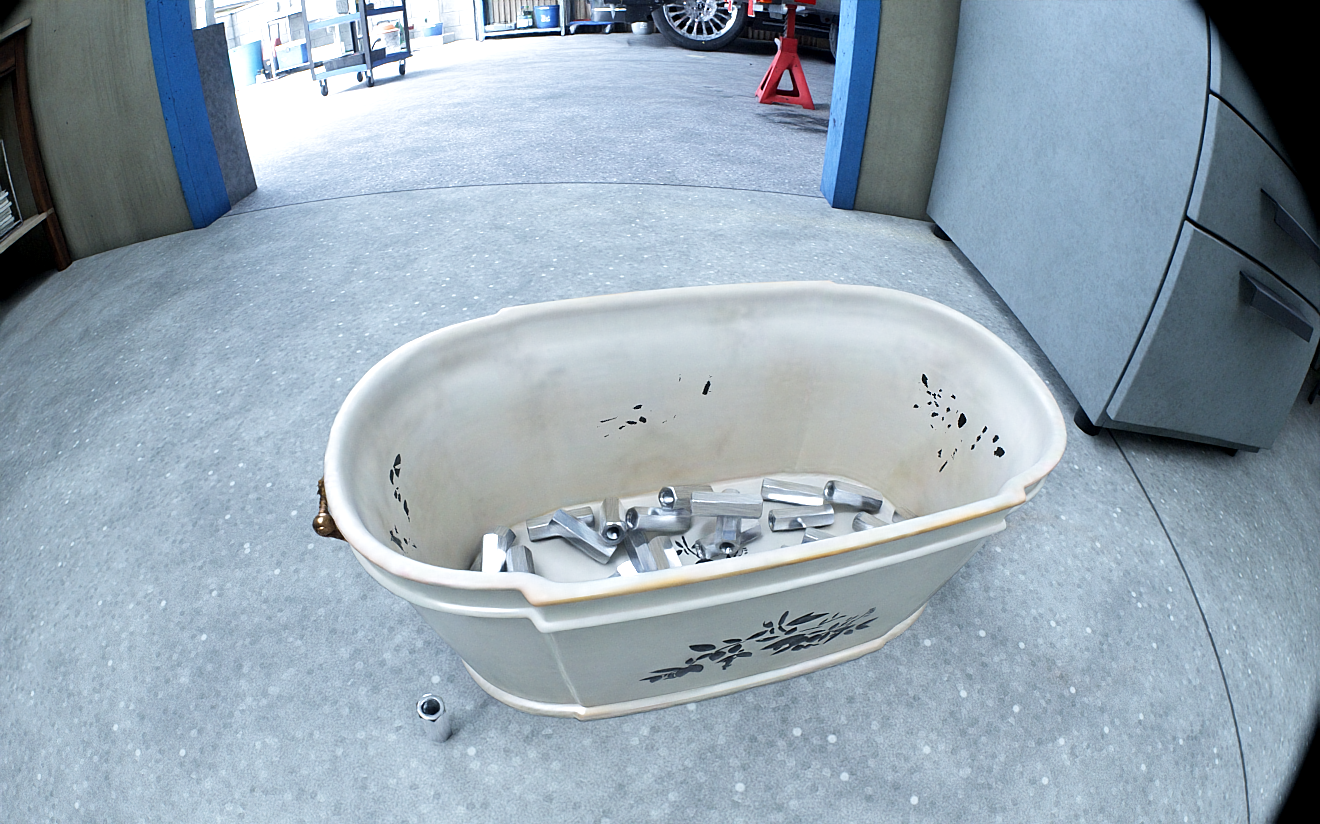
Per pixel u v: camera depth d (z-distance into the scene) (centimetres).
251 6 506.8
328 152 151.6
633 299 38.0
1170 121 30.3
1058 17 42.6
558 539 44.7
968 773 31.4
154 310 82.5
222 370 66.3
